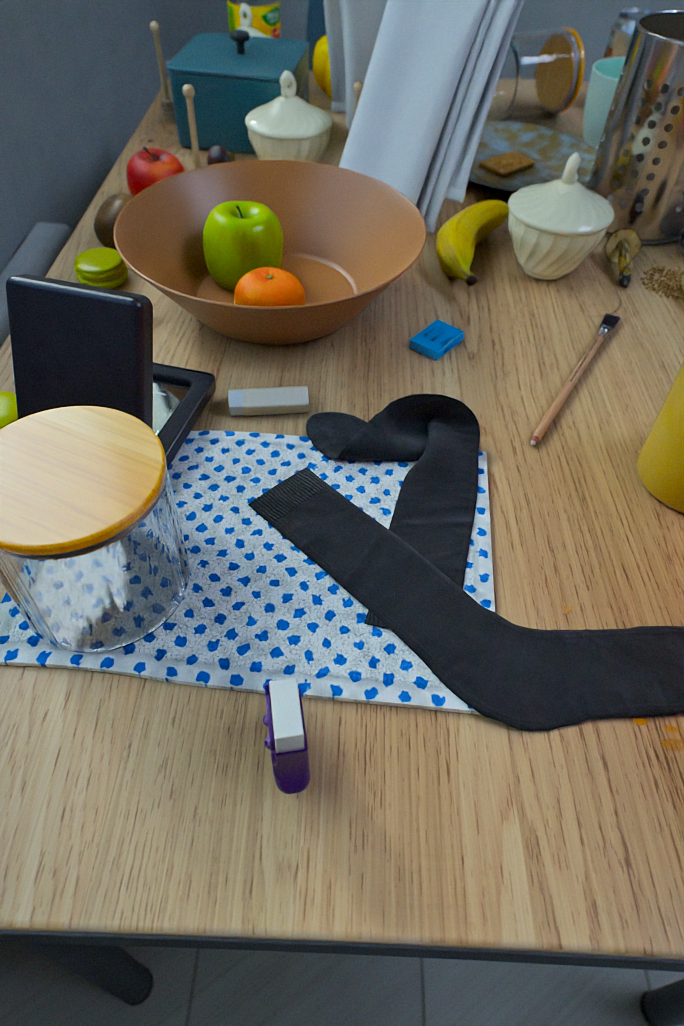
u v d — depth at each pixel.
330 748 0.359
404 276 0.683
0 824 0.330
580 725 0.371
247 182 0.677
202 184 0.661
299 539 0.443
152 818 0.333
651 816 0.341
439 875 0.320
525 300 0.659
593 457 0.514
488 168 0.841
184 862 0.321
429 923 0.307
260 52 0.856
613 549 0.455
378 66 0.696
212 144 0.864
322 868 0.320
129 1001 0.855
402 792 0.345
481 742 0.363
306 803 0.340
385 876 0.319
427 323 0.628
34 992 0.888
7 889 0.312
